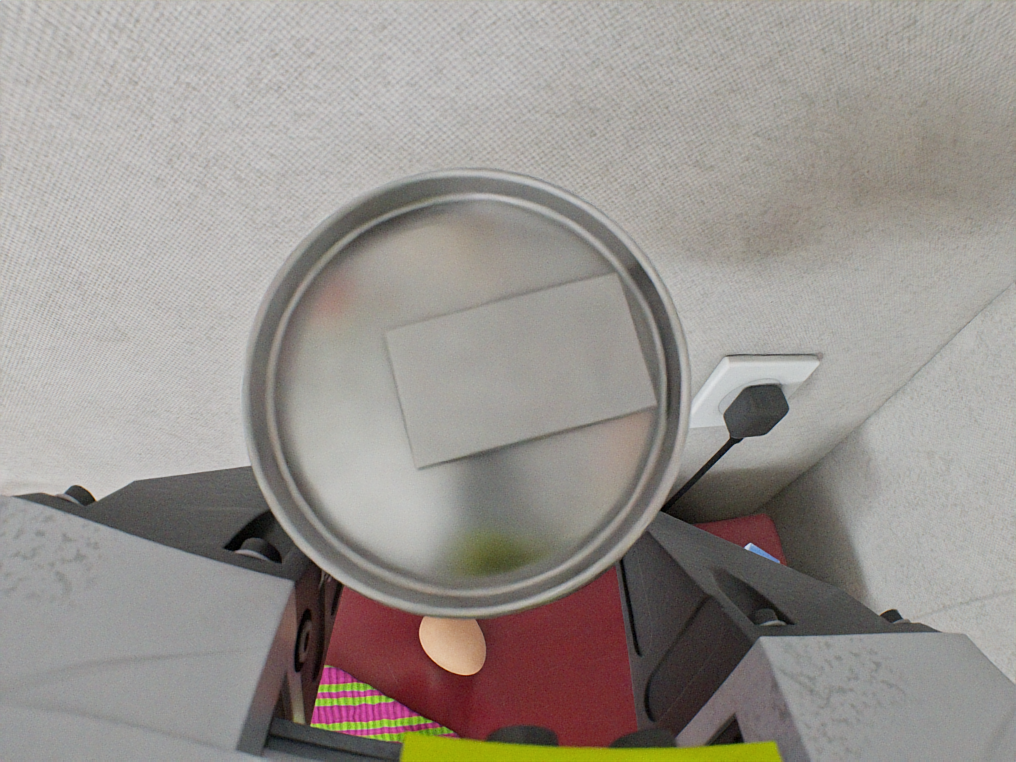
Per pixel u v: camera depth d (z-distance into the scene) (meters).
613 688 0.375
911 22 0.154
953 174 0.218
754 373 0.345
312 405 0.052
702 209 0.232
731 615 0.067
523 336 0.052
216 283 0.228
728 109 0.187
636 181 0.216
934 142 0.201
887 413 0.445
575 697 0.368
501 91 0.175
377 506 0.051
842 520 0.506
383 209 0.055
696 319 0.302
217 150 0.172
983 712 0.051
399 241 0.054
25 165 0.154
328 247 0.054
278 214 0.204
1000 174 0.220
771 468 0.537
